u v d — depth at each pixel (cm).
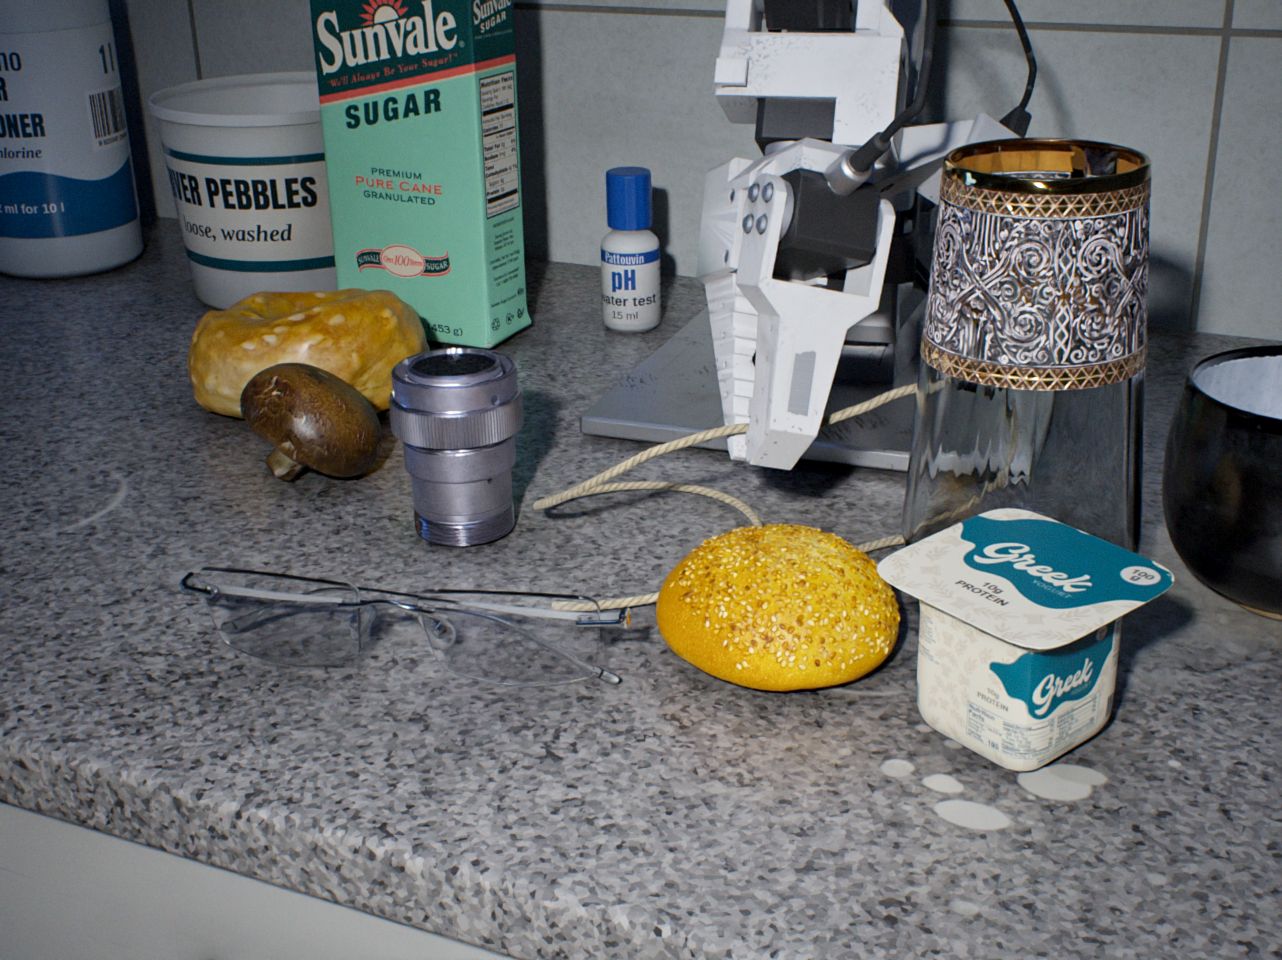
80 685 52.5
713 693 51.1
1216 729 48.6
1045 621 43.8
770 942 40.2
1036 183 47.5
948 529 48.6
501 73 78.2
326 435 63.9
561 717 50.0
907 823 44.6
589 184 94.8
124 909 53.0
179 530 63.2
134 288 93.6
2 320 88.5
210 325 72.3
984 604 44.7
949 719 47.1
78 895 53.8
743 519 62.9
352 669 53.0
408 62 77.5
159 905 52.1
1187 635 53.9
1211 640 53.5
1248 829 44.1
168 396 77.0
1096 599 44.8
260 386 64.8
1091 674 46.0
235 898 50.4
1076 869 42.6
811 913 41.2
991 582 45.7
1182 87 79.0
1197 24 77.8
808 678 49.6
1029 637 43.1
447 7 75.7
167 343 84.3
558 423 72.7
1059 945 39.9
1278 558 51.1
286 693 51.7
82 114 92.8
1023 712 45.0
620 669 52.6
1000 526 48.7
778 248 52.8
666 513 63.6
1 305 91.0
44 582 59.4
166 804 47.4
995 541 47.9
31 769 49.5
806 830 44.4
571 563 59.8
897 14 66.0
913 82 66.0
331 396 64.5
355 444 64.7
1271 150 78.3
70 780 48.9
